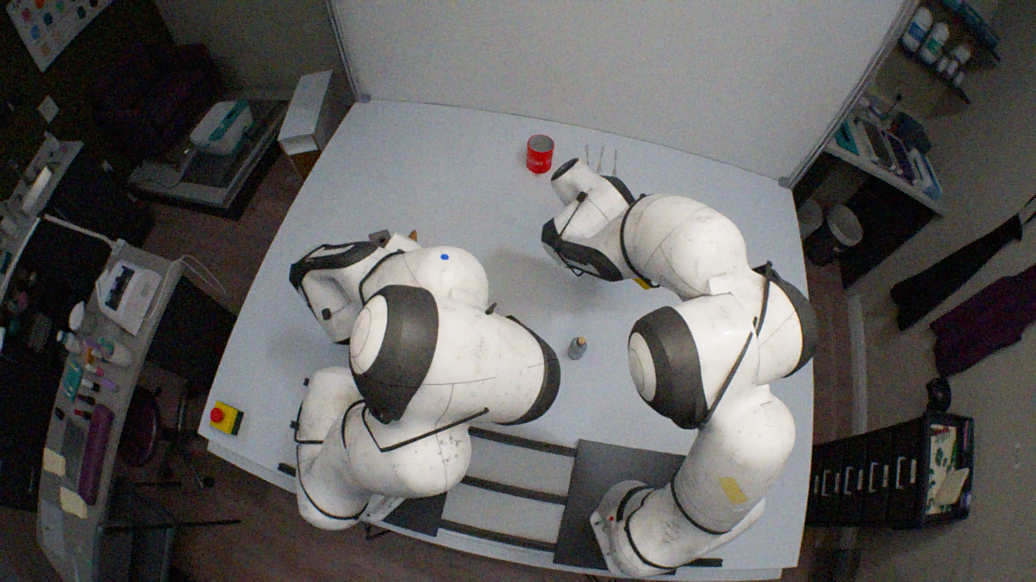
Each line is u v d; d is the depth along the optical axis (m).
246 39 2.009
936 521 0.664
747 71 0.958
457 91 1.313
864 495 1.089
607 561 0.767
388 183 1.224
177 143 2.156
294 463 0.870
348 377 0.576
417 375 0.309
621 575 0.782
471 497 0.860
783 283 0.371
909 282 1.292
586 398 0.962
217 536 1.357
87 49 1.261
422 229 1.153
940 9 0.741
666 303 1.070
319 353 0.993
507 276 1.095
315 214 1.175
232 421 0.862
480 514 0.843
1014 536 0.359
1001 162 0.738
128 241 1.838
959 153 1.022
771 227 1.193
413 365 0.306
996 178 0.784
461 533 0.806
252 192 2.131
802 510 0.819
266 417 0.914
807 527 1.415
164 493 1.404
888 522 0.826
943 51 0.897
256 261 1.962
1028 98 0.474
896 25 0.579
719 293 0.374
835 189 1.977
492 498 0.860
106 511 1.285
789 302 0.357
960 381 0.943
